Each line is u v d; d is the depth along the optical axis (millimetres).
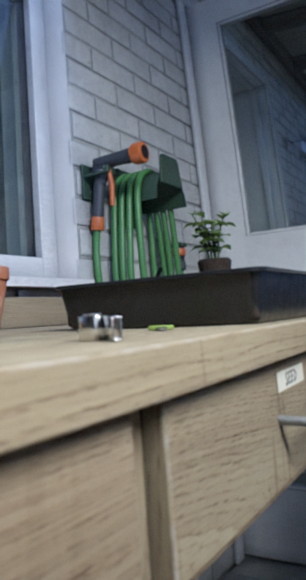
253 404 407
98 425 250
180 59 1888
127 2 1628
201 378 309
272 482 415
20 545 197
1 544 190
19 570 194
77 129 1282
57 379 209
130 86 1542
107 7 1529
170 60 1817
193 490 310
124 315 571
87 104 1337
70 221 1222
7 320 953
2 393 185
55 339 401
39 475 212
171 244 1485
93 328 341
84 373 223
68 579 214
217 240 824
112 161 1219
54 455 221
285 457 448
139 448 297
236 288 492
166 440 297
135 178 1311
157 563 289
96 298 594
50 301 1055
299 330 490
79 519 226
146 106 1601
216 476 337
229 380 380
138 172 1332
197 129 1854
